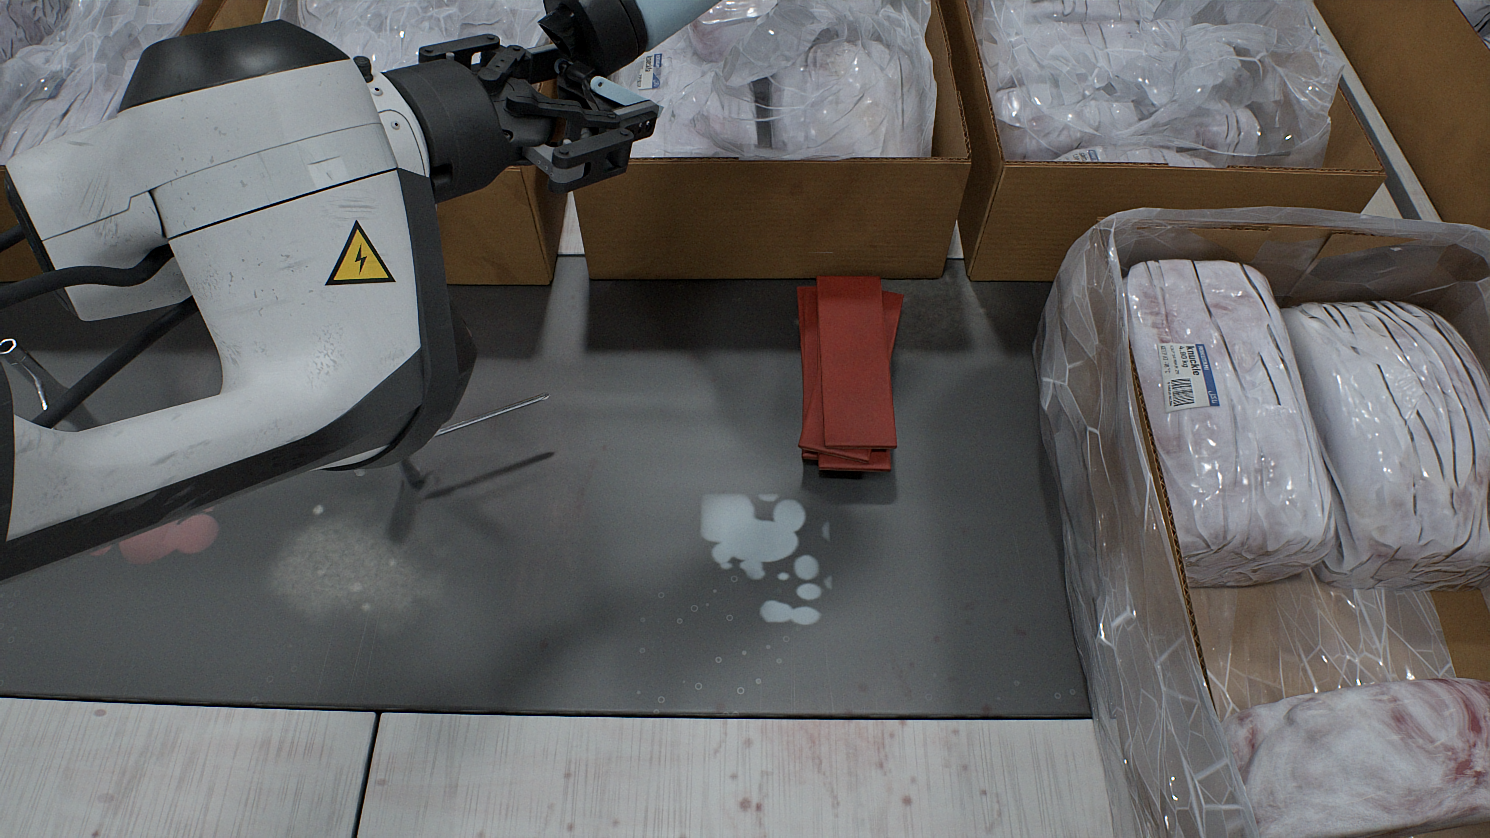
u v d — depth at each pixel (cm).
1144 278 80.3
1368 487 73.6
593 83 57.2
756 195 88.1
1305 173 84.8
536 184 89.8
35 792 69.8
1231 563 74.1
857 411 83.9
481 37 58.3
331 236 34.4
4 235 41.3
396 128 45.5
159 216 34.5
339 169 34.5
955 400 90.4
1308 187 86.3
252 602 78.7
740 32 91.0
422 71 48.8
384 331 36.1
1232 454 72.0
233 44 32.8
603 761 71.9
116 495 26.9
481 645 76.9
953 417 89.3
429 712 74.5
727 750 72.4
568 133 55.2
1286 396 73.7
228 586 79.5
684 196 88.1
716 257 95.4
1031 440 88.0
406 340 36.8
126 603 78.5
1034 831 69.1
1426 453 73.1
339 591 79.3
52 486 24.9
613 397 90.4
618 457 86.8
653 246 93.9
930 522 83.2
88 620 77.6
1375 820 60.4
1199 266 81.1
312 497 84.3
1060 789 70.8
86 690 74.3
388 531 82.5
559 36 55.7
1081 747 72.5
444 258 94.3
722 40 91.5
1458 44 100.5
